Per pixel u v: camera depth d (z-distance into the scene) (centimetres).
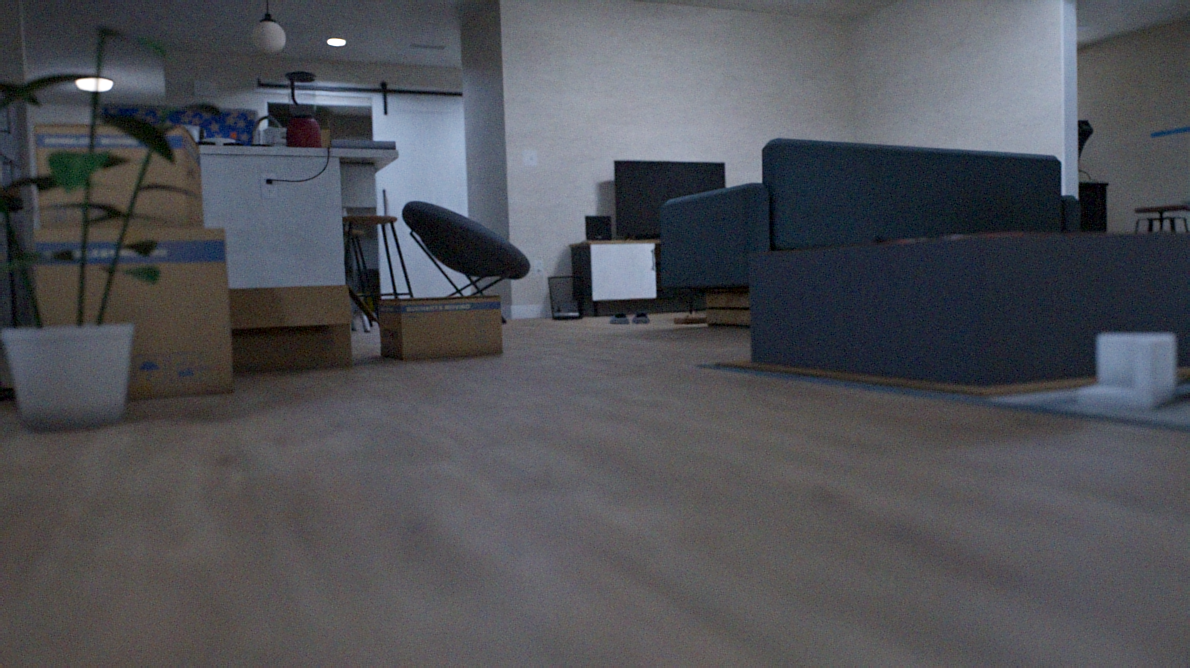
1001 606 64.8
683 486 106.4
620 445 135.1
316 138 447.8
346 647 61.5
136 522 98.5
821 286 219.9
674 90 755.9
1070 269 183.6
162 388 222.2
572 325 555.4
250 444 148.2
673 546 82.4
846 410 162.2
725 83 774.1
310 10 734.8
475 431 153.4
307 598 71.8
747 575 73.5
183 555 85.1
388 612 68.0
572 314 664.6
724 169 750.1
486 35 732.0
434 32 809.9
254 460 133.5
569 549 82.6
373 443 144.8
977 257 175.9
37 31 764.9
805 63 804.2
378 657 59.7
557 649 59.9
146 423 178.3
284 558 83.0
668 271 478.2
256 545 87.7
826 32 811.7
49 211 218.4
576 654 59.0
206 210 423.7
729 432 143.2
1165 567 71.9
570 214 724.0
